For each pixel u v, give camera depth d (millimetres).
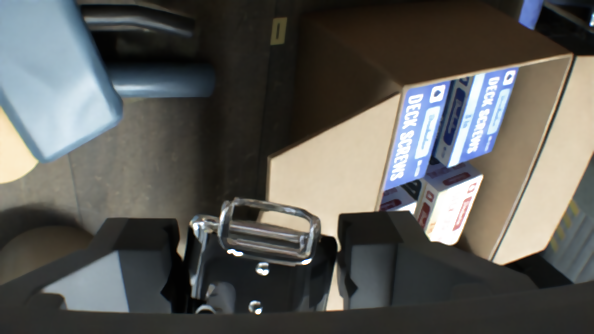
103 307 81
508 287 68
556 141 470
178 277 98
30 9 242
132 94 322
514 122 485
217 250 89
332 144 274
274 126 449
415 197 524
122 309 85
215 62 379
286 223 105
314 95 405
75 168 366
